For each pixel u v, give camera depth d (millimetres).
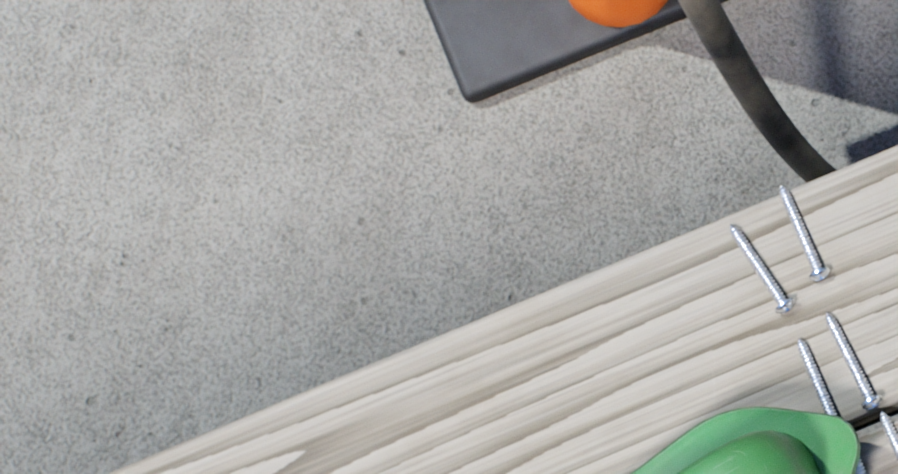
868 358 743
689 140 1597
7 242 1577
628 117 1600
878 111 1602
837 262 750
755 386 740
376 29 1614
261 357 1559
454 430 736
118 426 1547
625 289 748
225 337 1562
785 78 1608
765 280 744
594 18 1584
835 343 744
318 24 1615
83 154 1592
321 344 1561
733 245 751
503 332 744
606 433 736
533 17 1594
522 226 1581
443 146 1595
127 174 1588
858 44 1614
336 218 1582
